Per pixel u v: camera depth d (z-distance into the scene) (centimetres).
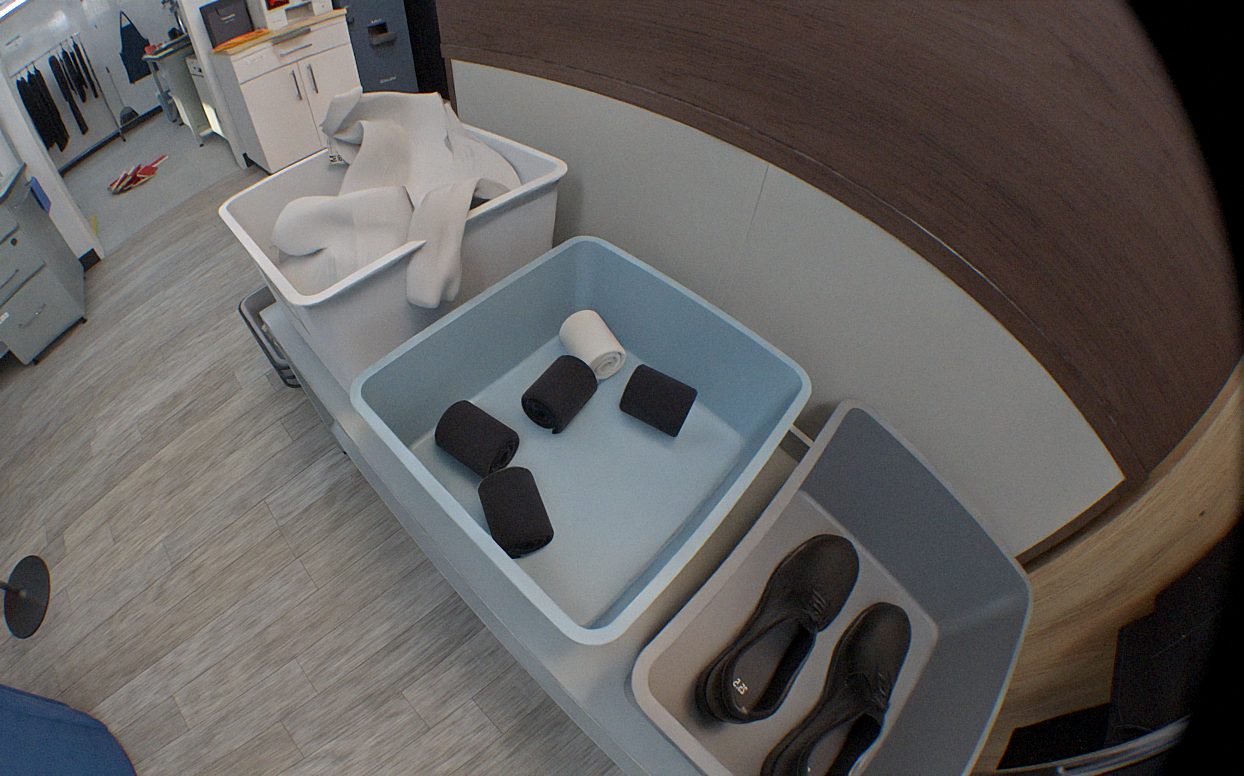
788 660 39.7
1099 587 18.4
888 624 38.8
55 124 322.7
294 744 84.8
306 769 81.4
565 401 58.8
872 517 45.7
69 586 107.3
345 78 207.4
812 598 39.4
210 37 171.0
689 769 38.8
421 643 97.2
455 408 58.6
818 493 52.4
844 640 41.9
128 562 111.6
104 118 388.7
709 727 40.8
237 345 155.6
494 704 88.5
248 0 163.9
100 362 162.9
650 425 60.6
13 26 213.2
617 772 77.3
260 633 99.9
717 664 42.1
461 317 56.8
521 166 64.6
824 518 52.1
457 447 57.5
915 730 30.1
